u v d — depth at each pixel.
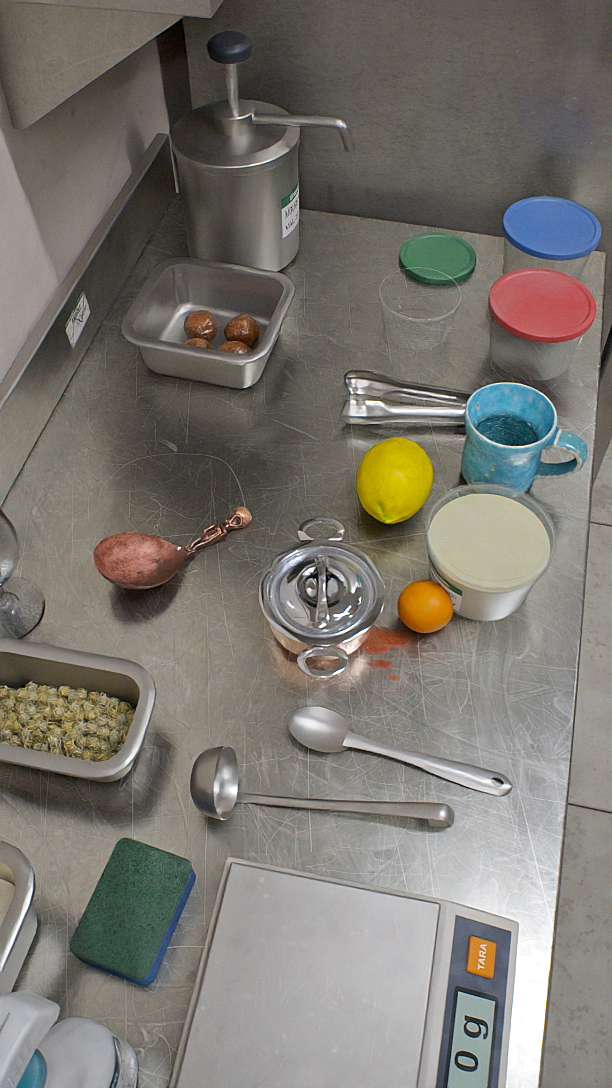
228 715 0.818
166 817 0.764
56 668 0.787
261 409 1.038
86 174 1.058
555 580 0.900
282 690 0.832
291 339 1.106
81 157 1.037
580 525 0.939
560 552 0.919
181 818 0.763
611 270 1.275
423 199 1.257
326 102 1.175
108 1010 0.676
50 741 0.770
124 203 1.123
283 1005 0.627
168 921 0.684
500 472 0.918
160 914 0.687
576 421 1.024
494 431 0.976
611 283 1.292
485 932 0.677
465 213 1.259
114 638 0.865
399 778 0.782
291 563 0.860
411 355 1.088
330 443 1.007
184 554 0.911
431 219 1.279
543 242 1.093
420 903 0.667
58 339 1.015
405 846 0.748
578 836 1.611
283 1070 0.603
